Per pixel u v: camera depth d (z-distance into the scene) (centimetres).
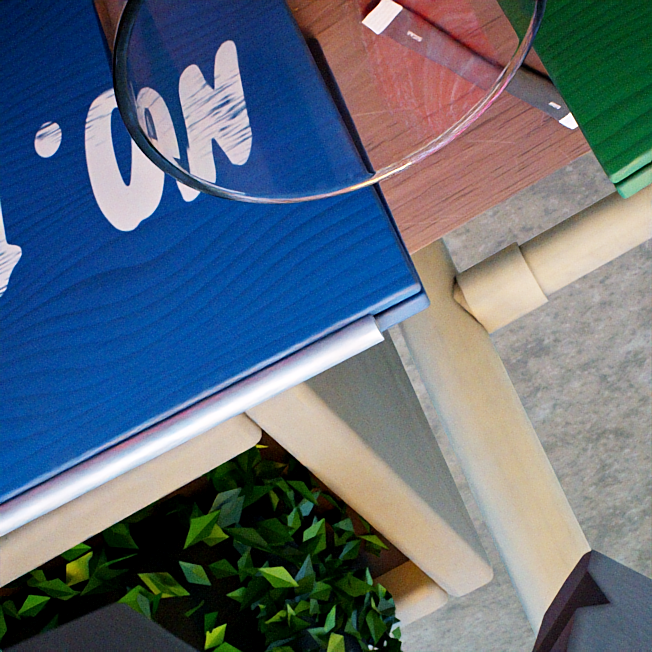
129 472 122.7
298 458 128.5
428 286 124.1
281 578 125.4
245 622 127.3
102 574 130.3
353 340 43.2
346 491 134.6
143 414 44.0
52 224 45.5
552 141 61.0
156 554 132.3
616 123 41.8
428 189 60.9
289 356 43.5
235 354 43.6
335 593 137.7
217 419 43.9
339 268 43.3
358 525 148.6
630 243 121.8
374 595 149.2
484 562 156.3
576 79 42.3
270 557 131.8
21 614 132.5
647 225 121.0
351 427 128.8
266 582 126.2
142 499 125.1
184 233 44.5
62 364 44.8
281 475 136.8
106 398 44.3
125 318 44.5
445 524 147.0
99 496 123.4
